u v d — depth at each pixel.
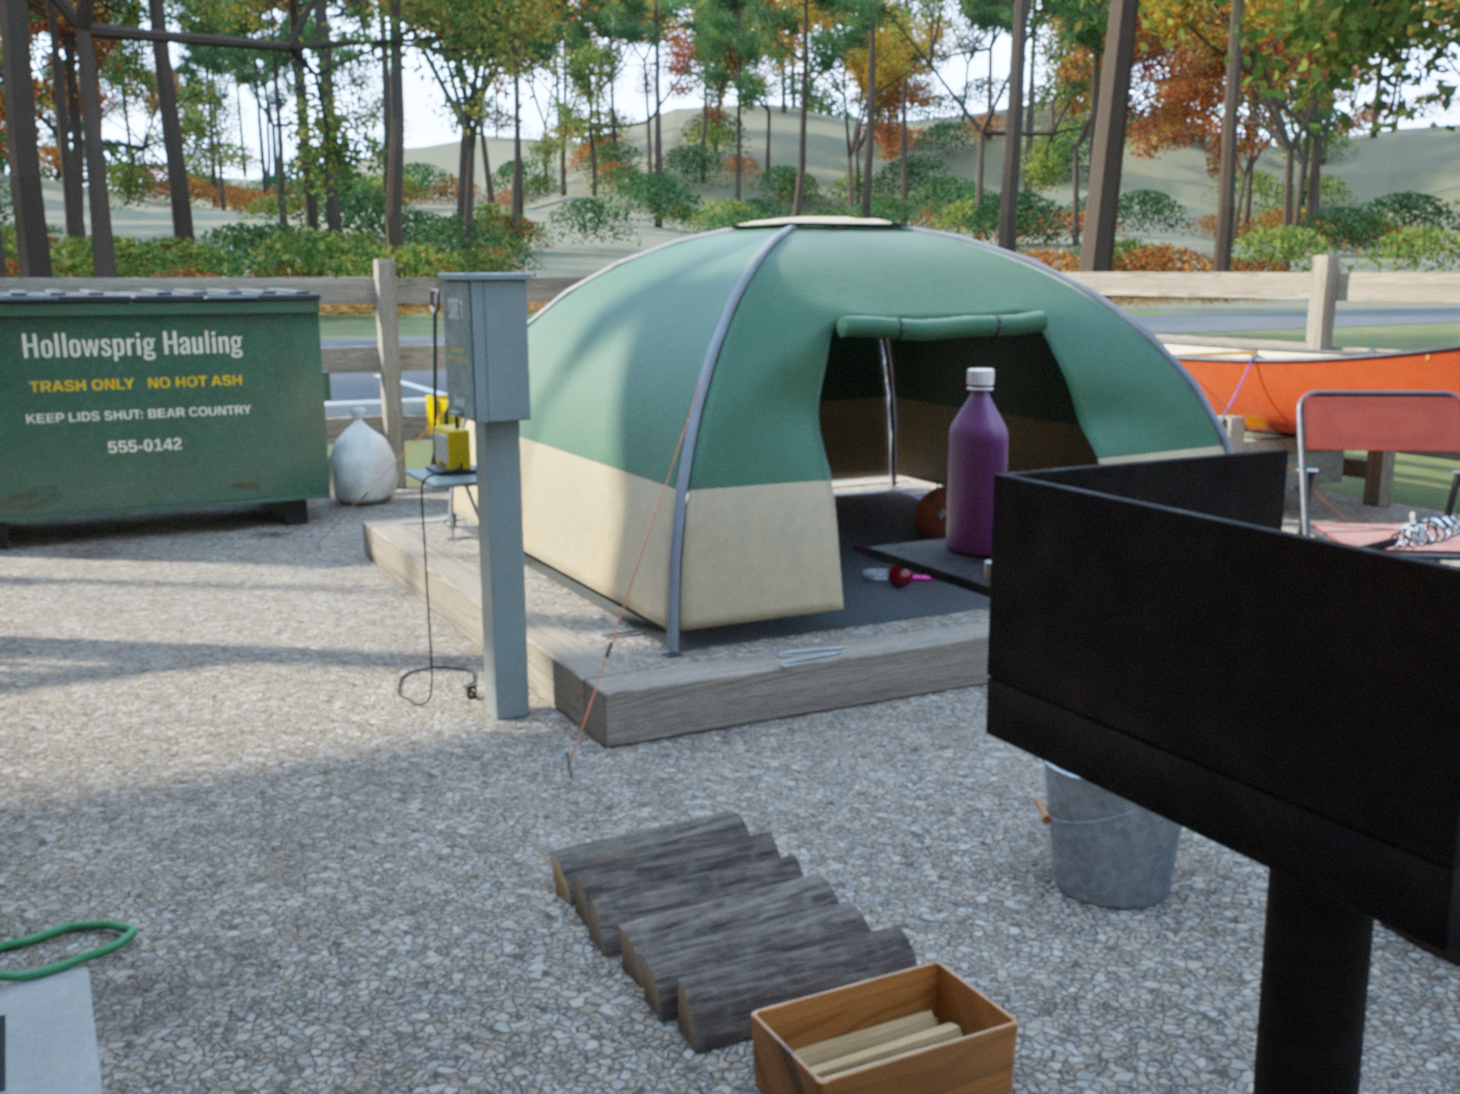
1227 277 7.630
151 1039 2.135
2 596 4.979
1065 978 2.301
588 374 4.553
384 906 2.565
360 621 4.611
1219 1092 1.990
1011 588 1.318
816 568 3.905
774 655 3.683
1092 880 2.546
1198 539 1.101
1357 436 3.788
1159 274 8.073
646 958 2.214
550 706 3.717
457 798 3.080
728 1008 2.117
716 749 3.383
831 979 2.192
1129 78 11.670
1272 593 1.041
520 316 3.371
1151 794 1.176
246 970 2.339
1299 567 1.017
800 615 4.123
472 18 30.770
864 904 2.565
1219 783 1.107
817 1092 1.827
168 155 34.704
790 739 3.453
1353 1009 1.246
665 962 2.210
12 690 3.882
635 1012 2.199
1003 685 1.344
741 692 3.534
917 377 6.042
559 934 2.455
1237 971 2.326
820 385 4.087
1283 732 1.045
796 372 4.007
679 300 4.350
